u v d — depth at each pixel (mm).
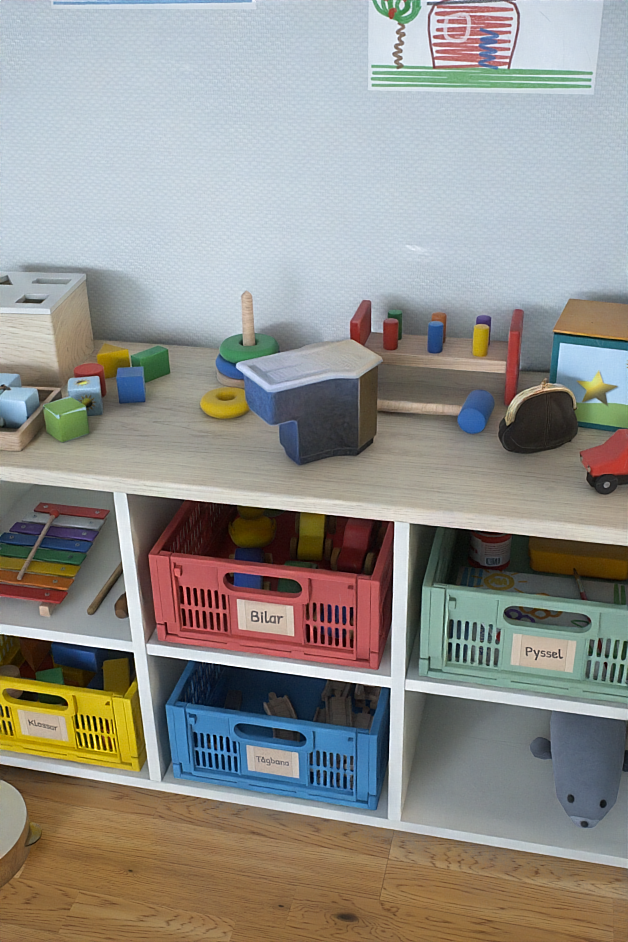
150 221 1567
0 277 1560
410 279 1518
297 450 1260
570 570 1488
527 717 1617
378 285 1534
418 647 1376
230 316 1612
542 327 1508
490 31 1335
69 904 1386
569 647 1252
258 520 1568
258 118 1457
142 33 1437
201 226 1552
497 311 1511
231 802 1539
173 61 1446
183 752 1477
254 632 1353
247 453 1310
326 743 1419
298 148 1464
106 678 1605
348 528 1508
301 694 1655
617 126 1356
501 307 1507
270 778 1475
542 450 1299
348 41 1381
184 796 1551
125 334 1669
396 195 1464
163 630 1376
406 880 1412
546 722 1606
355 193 1476
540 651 1265
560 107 1361
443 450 1309
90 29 1451
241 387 1480
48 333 1451
